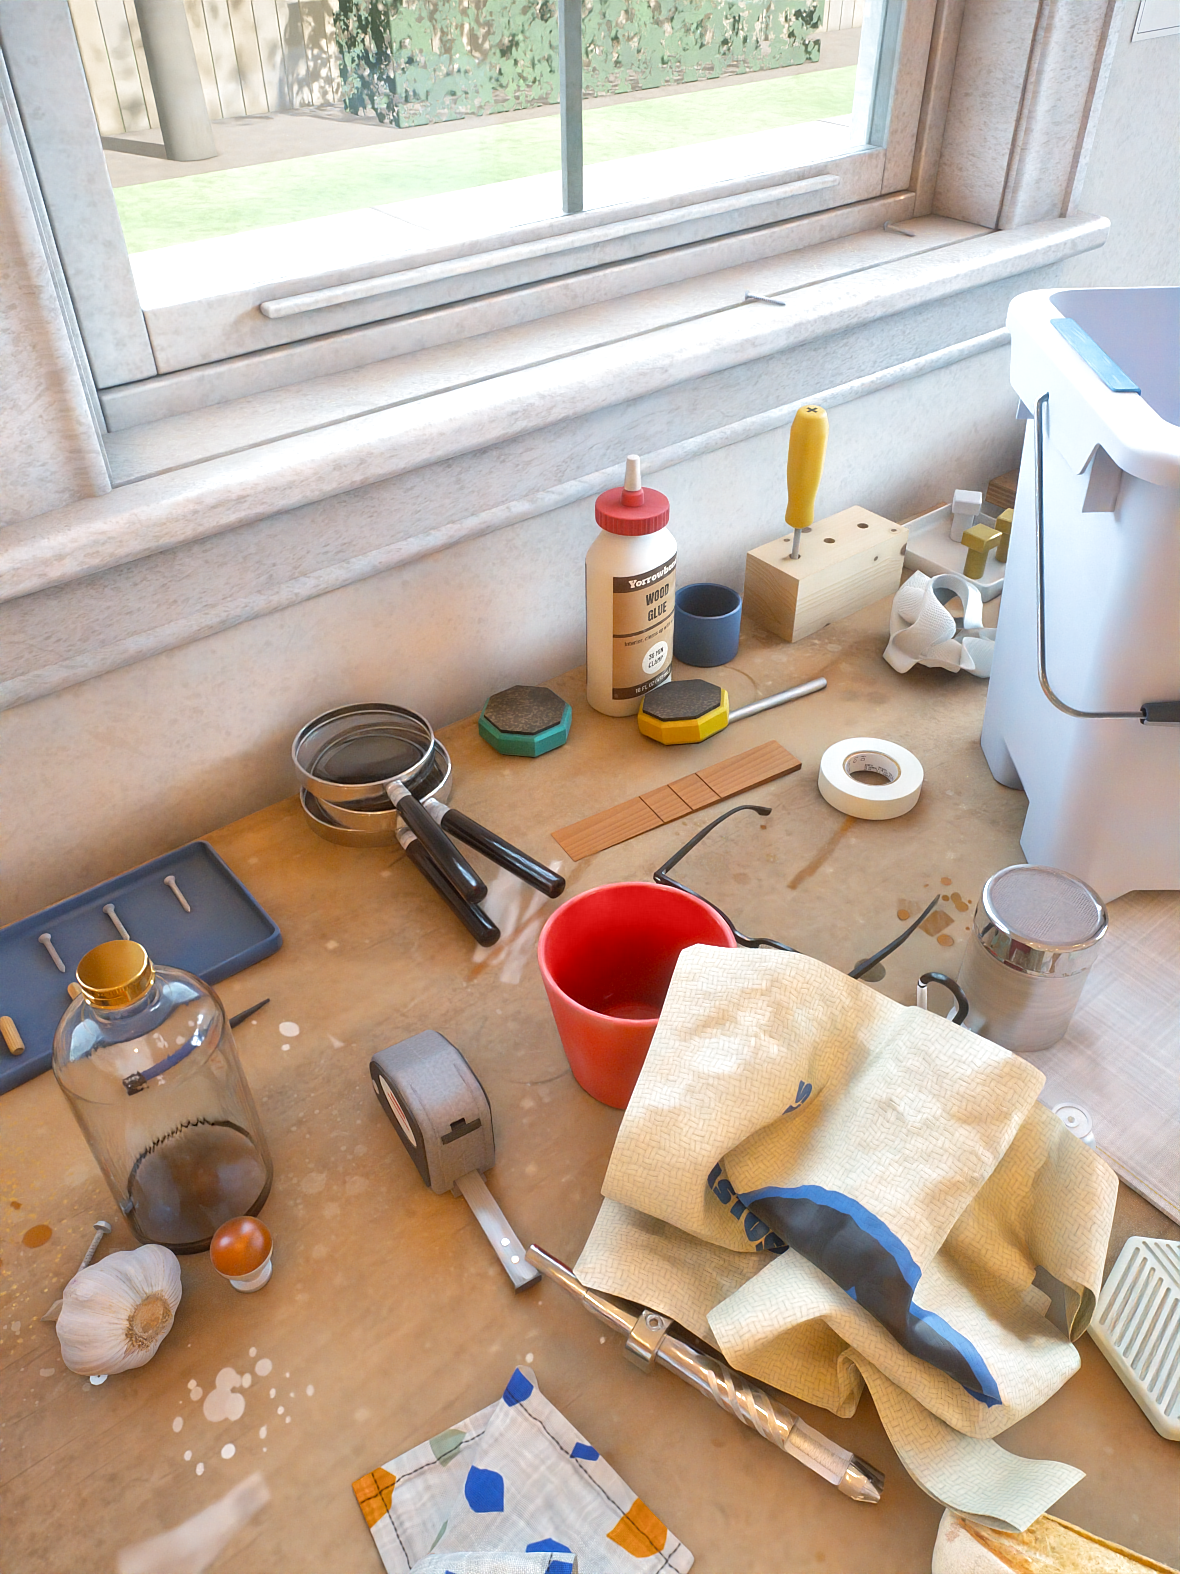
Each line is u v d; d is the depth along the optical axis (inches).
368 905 31.82
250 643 32.96
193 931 30.91
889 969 29.97
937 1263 22.00
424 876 32.21
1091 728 27.72
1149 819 29.08
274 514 30.70
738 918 31.37
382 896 32.08
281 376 32.76
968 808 34.73
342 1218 24.78
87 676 29.93
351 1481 20.89
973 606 39.60
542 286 36.74
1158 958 29.93
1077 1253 21.38
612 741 37.31
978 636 39.81
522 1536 19.92
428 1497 20.61
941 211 45.91
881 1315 20.15
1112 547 25.48
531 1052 28.04
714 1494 20.70
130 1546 20.13
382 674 36.54
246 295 31.35
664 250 39.55
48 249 24.93
